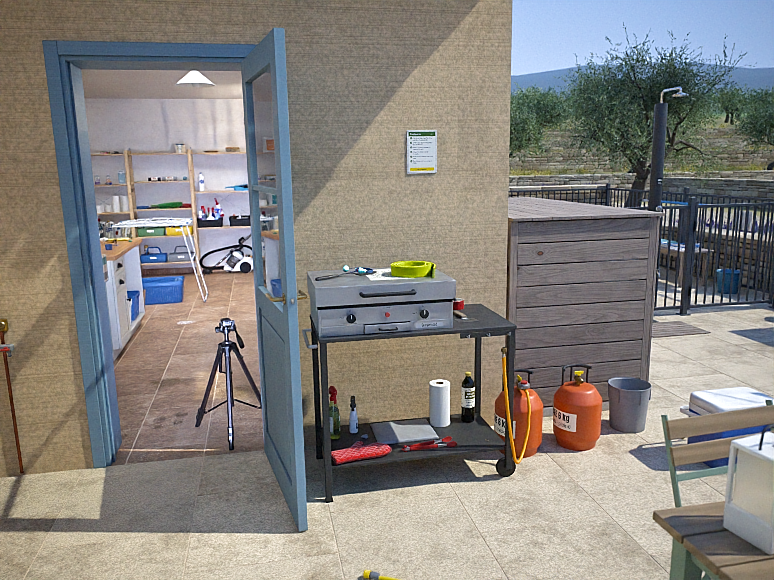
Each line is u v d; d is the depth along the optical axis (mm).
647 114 14398
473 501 2979
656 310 6637
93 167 8945
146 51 3029
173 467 3365
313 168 3308
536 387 3887
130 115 8912
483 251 3591
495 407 3445
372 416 3648
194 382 4677
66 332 3215
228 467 3354
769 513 1344
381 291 2864
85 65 3140
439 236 3520
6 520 2885
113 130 8905
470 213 3531
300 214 3340
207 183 9301
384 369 3607
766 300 6607
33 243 3103
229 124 9204
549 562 2518
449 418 3417
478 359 3512
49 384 3247
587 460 3364
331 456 3036
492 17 3345
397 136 3365
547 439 3624
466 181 3490
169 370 4961
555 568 2481
